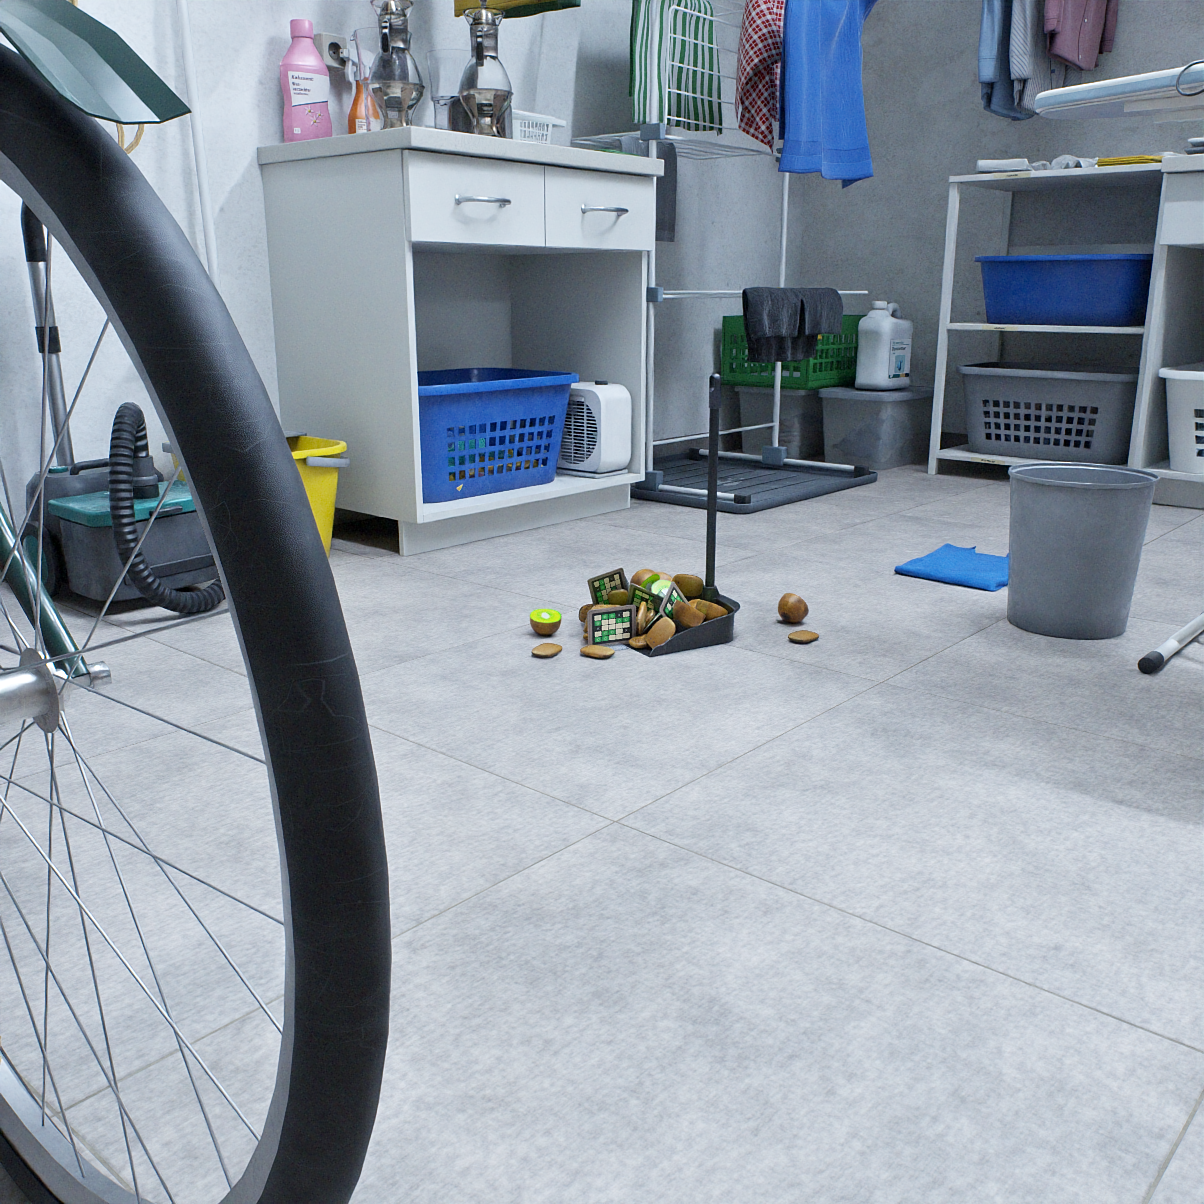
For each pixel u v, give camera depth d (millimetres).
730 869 1164
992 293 3465
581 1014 931
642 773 1395
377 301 2404
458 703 1628
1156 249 3087
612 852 1199
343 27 2671
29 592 635
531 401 2735
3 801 588
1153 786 1360
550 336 3128
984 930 1054
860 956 1013
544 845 1214
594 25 3281
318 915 417
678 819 1274
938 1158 778
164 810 1293
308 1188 469
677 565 2442
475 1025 917
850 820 1272
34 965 997
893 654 1851
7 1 478
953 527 2836
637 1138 796
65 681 631
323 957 421
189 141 2441
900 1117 816
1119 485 1835
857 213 4114
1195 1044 896
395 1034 906
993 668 1783
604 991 962
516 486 2785
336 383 2554
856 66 3019
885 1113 820
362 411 2513
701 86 3354
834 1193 748
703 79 3354
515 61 3082
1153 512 3031
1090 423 3727
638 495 3203
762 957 1011
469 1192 748
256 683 408
